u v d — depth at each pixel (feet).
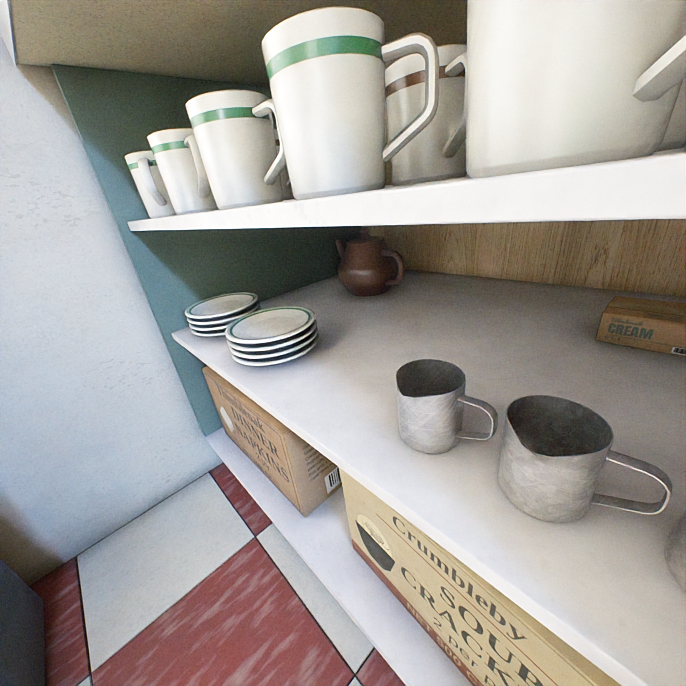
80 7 1.181
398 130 0.960
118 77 1.722
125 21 1.301
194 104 0.952
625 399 1.067
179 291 2.206
